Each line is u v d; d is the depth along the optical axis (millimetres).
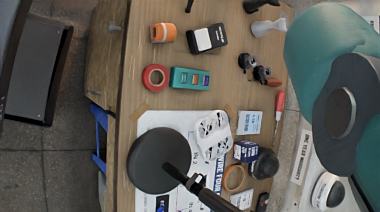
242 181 677
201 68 554
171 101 523
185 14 511
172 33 448
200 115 571
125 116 470
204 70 560
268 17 663
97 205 1258
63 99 1095
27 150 1018
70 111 1122
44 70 813
